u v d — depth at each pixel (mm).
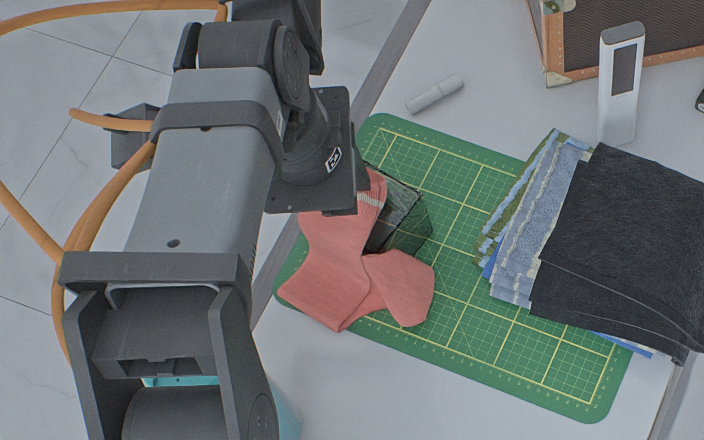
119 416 525
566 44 1020
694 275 938
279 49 619
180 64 605
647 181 965
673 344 931
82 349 488
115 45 2311
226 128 578
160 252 506
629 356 964
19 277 2098
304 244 1016
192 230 531
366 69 2272
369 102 1080
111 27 2330
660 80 1082
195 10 2343
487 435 941
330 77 2266
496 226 1000
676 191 959
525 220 970
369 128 1064
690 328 933
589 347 968
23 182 2183
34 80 2281
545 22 979
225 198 547
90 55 2303
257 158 576
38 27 2335
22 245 2126
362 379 964
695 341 937
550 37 1002
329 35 2308
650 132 1058
